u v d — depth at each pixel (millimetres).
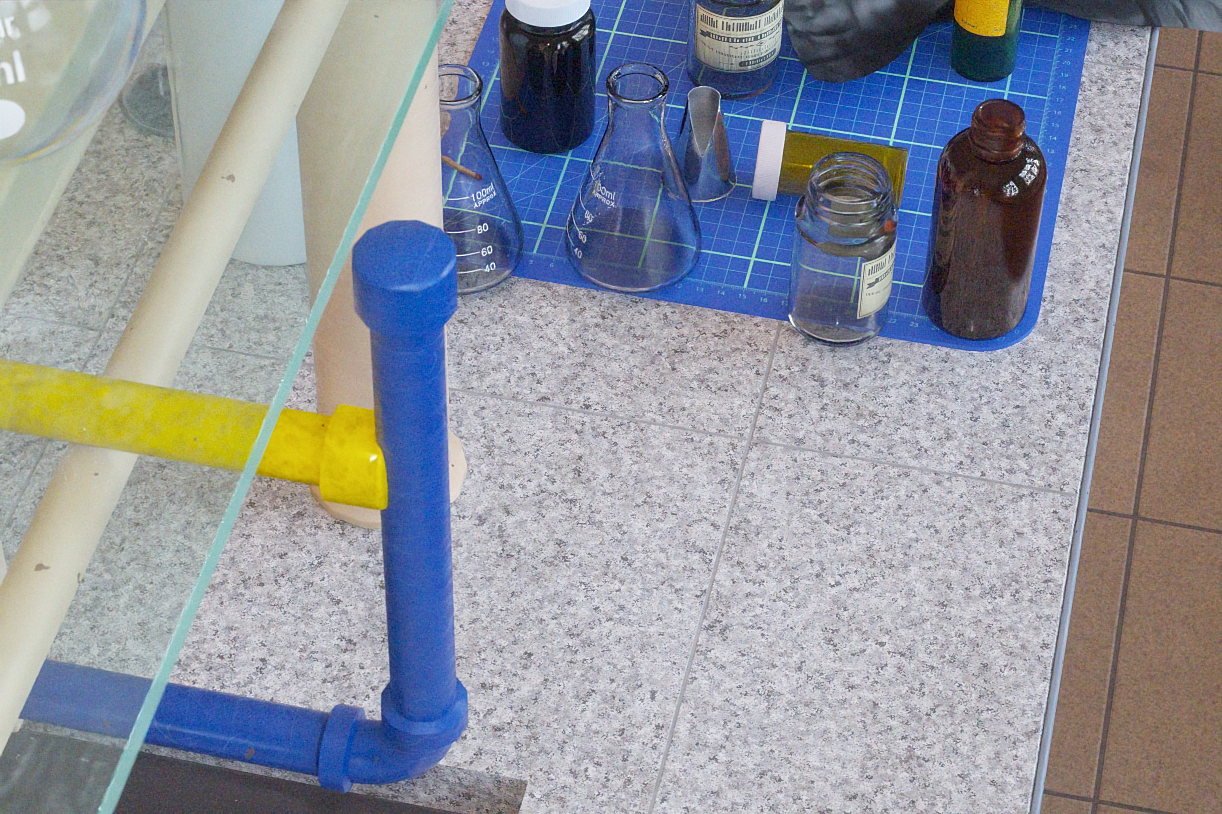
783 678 1236
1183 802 2291
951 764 1206
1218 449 2553
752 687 1232
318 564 1276
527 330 1378
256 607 1259
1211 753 2324
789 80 1502
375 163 734
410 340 826
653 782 1198
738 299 1390
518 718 1219
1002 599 1267
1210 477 2530
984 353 1371
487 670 1237
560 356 1366
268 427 675
